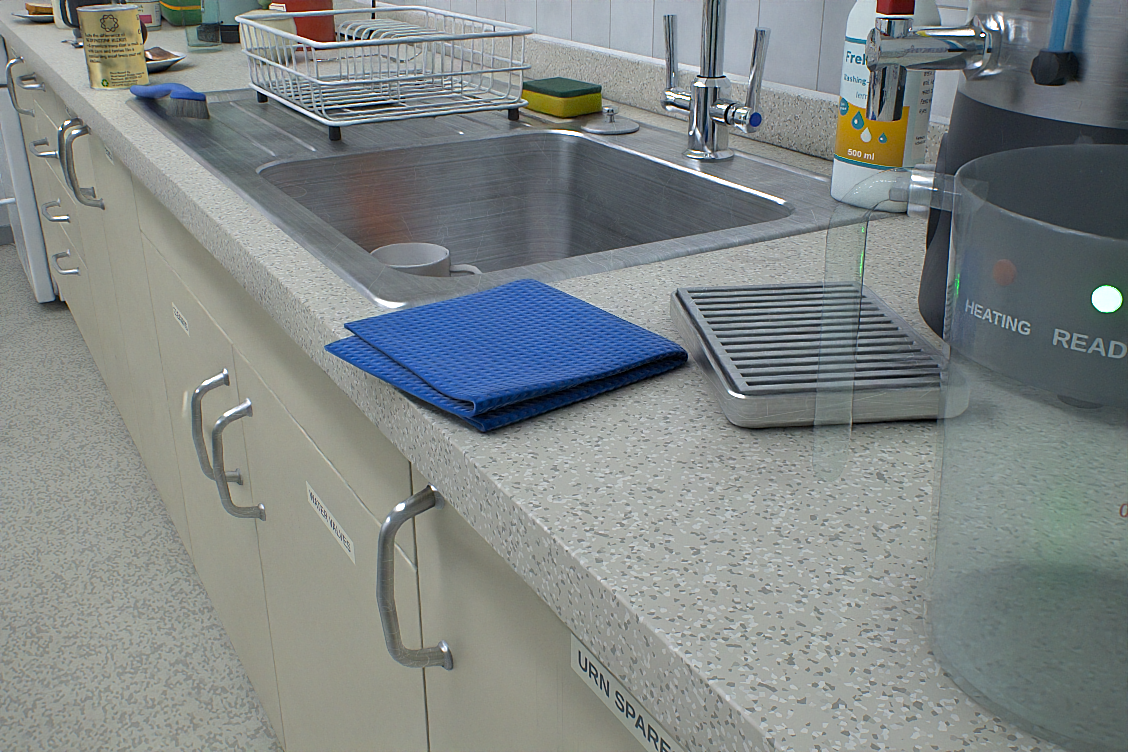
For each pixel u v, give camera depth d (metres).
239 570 1.425
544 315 0.685
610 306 0.733
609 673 0.540
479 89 1.440
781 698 0.375
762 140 1.211
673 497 0.501
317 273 0.800
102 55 1.543
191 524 1.729
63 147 1.888
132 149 1.234
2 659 1.820
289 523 1.106
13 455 2.486
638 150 1.169
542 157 1.282
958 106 0.620
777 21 1.167
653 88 1.370
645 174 1.152
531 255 1.316
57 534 2.177
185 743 1.638
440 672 0.776
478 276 0.785
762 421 0.558
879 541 0.466
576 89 1.341
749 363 0.588
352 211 1.190
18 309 3.366
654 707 0.422
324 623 1.061
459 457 0.548
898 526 0.477
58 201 2.545
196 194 1.014
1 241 3.984
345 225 1.190
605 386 0.603
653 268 0.808
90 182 1.962
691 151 1.123
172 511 1.902
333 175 1.168
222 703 1.719
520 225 1.299
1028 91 0.552
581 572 0.454
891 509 0.490
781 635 0.407
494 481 0.516
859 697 0.376
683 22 1.307
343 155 1.167
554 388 0.580
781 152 1.168
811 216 0.927
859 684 0.382
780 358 0.600
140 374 1.901
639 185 1.164
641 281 0.781
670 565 0.450
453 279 0.779
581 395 0.593
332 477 0.924
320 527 0.996
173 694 1.739
